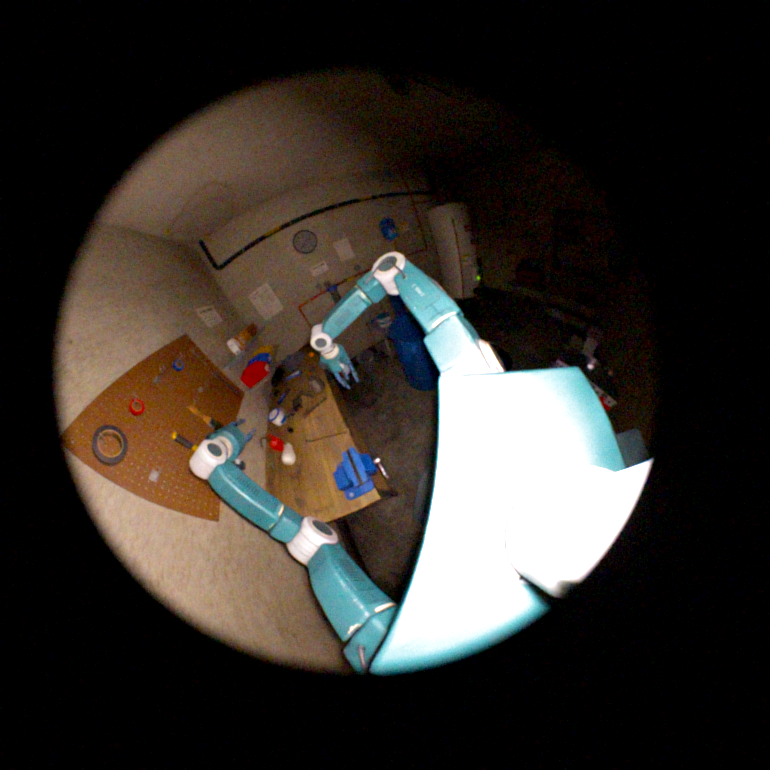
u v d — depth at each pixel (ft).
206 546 0.488
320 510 1.498
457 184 4.207
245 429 2.503
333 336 1.542
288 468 2.172
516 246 4.334
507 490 0.179
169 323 1.494
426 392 5.403
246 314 4.908
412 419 4.881
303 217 3.687
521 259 4.336
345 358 1.813
